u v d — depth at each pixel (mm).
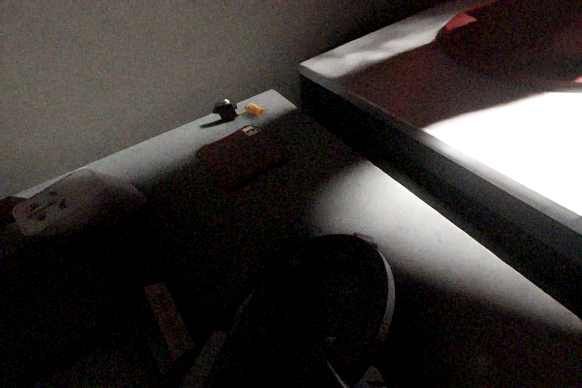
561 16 154
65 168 258
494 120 165
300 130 216
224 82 255
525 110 166
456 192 926
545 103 167
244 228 169
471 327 122
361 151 849
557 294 668
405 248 148
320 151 200
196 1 173
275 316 126
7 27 139
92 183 154
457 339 120
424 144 177
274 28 225
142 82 210
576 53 165
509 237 811
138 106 231
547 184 135
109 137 248
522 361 113
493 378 111
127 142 267
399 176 874
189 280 154
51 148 227
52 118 201
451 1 265
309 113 306
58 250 126
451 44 206
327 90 233
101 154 265
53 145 225
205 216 179
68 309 108
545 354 113
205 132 231
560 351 113
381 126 205
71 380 93
